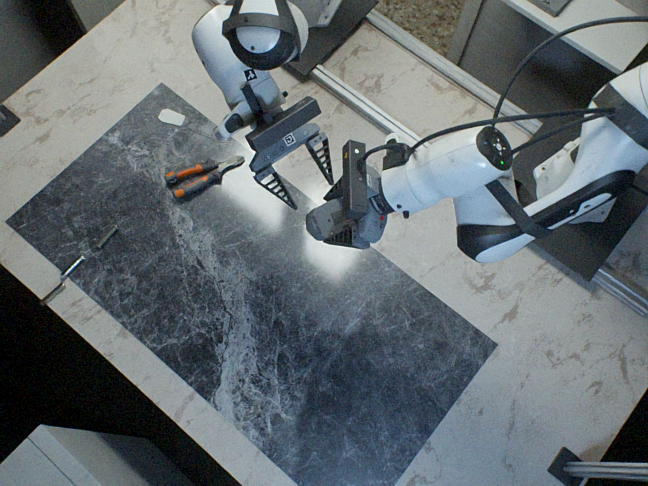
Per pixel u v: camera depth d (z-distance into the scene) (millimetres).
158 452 1833
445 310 1323
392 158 919
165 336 1293
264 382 1264
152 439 1902
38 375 1961
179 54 1531
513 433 1243
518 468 1222
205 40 940
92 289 1324
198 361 1276
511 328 1315
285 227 1380
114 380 1959
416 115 1486
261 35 839
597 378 1283
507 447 1234
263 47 846
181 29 1555
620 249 1379
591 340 1310
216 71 955
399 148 883
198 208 1392
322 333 1301
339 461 1216
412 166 889
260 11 834
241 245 1364
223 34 880
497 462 1224
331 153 1447
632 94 742
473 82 1485
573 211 822
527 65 1959
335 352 1288
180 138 1451
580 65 1820
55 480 1115
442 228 1389
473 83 1488
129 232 1369
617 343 1309
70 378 1959
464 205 911
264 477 1206
